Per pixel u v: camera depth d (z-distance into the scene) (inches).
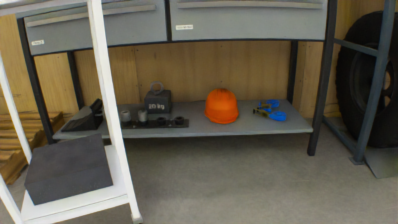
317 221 36.06
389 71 46.29
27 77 67.20
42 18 41.00
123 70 66.22
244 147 58.48
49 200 30.59
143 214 40.11
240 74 66.10
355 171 46.55
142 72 66.40
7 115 69.76
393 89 41.23
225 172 50.01
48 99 70.28
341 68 59.16
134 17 41.23
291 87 64.80
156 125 54.99
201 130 52.35
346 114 57.94
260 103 63.10
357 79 55.84
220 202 42.14
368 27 45.77
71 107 71.32
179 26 41.85
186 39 42.84
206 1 39.91
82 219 38.81
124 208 41.45
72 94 69.48
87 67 65.90
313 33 41.53
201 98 69.35
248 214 39.08
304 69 64.89
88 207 31.06
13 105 34.63
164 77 66.92
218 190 45.08
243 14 40.68
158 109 60.84
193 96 69.15
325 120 64.17
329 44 42.23
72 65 63.25
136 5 40.32
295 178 46.60
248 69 65.43
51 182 29.85
